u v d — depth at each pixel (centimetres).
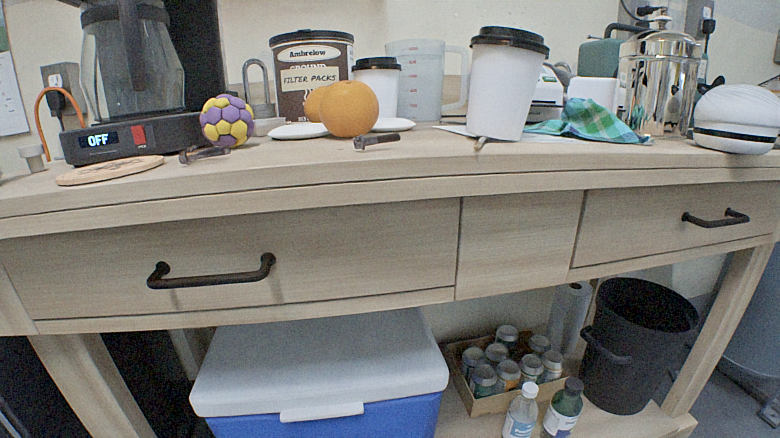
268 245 31.2
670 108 39.3
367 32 70.4
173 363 89.5
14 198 21.8
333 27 68.8
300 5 65.9
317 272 33.2
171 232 29.1
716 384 98.0
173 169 26.3
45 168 36.9
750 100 28.0
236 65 68.5
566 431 65.6
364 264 33.7
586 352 82.0
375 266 33.9
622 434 69.4
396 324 65.5
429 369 54.0
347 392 51.5
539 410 79.7
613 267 40.4
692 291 126.4
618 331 68.6
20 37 56.0
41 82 60.7
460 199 32.8
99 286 29.8
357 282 34.3
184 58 42.8
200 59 43.3
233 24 65.0
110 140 31.5
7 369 37.1
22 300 28.8
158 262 29.8
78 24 58.1
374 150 29.5
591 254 38.4
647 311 80.6
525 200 34.1
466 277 36.6
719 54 84.8
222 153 27.3
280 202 26.1
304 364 55.6
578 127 39.4
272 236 31.0
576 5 73.9
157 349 82.0
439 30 72.4
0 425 33.9
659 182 31.5
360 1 67.5
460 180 27.8
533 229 35.7
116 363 63.7
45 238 27.0
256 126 46.1
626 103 43.5
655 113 40.4
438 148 29.8
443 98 76.0
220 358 56.5
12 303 28.9
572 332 94.6
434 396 56.0
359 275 34.1
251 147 36.2
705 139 33.3
